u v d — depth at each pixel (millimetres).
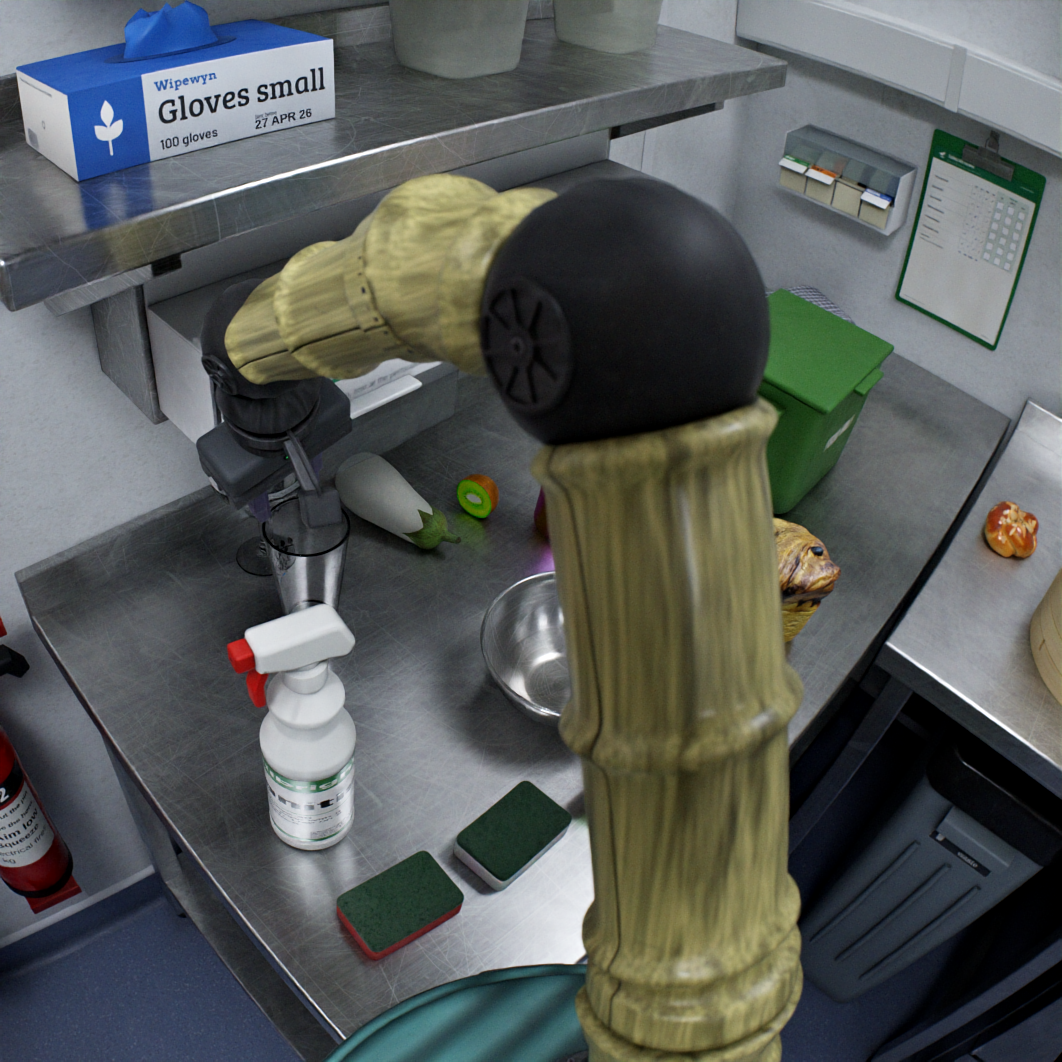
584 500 264
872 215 1252
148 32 611
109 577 1042
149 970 1393
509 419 1282
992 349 1204
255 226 585
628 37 965
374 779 809
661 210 249
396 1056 430
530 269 261
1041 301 1097
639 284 240
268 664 598
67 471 964
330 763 662
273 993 1192
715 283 238
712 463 244
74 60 631
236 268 811
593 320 244
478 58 846
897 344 1388
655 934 255
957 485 1083
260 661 595
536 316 258
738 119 1484
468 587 1016
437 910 656
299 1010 1165
